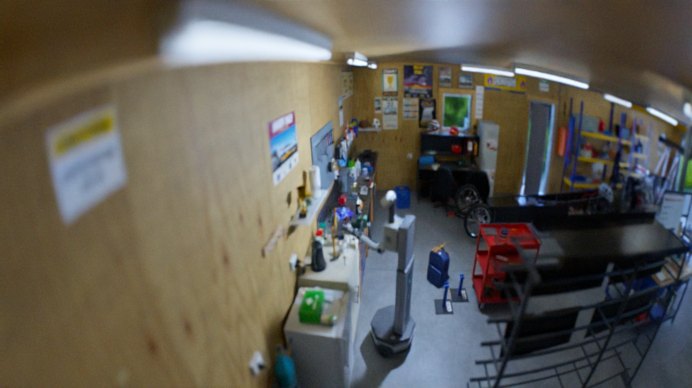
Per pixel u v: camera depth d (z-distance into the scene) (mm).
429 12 786
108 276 619
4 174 187
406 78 5882
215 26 498
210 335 1222
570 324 1717
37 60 187
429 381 2499
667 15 150
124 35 407
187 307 1060
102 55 442
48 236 369
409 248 2503
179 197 1034
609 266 3353
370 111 6260
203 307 1184
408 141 6352
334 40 1513
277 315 2123
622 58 615
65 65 322
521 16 626
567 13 452
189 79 1044
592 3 323
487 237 3155
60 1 130
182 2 351
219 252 1354
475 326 3035
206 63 1139
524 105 5557
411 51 2507
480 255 3454
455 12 745
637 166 3769
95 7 217
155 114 852
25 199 277
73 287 457
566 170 5810
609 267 3331
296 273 2604
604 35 476
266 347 1887
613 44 511
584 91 5029
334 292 2476
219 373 1262
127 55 576
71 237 465
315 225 3269
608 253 1213
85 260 520
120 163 685
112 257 646
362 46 1983
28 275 274
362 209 3899
